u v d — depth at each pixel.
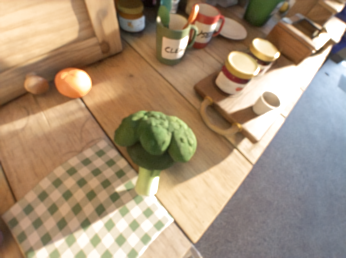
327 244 0.806
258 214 0.826
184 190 0.237
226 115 0.296
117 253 0.184
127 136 0.164
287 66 0.416
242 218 0.802
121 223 0.201
